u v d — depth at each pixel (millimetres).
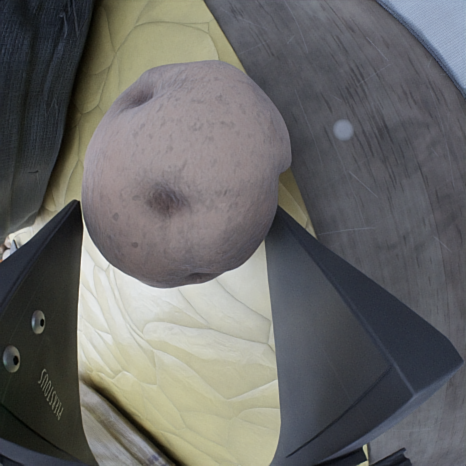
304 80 91
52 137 167
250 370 141
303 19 82
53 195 244
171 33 117
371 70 75
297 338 73
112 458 217
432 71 61
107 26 144
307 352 67
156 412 239
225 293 137
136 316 195
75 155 197
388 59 70
